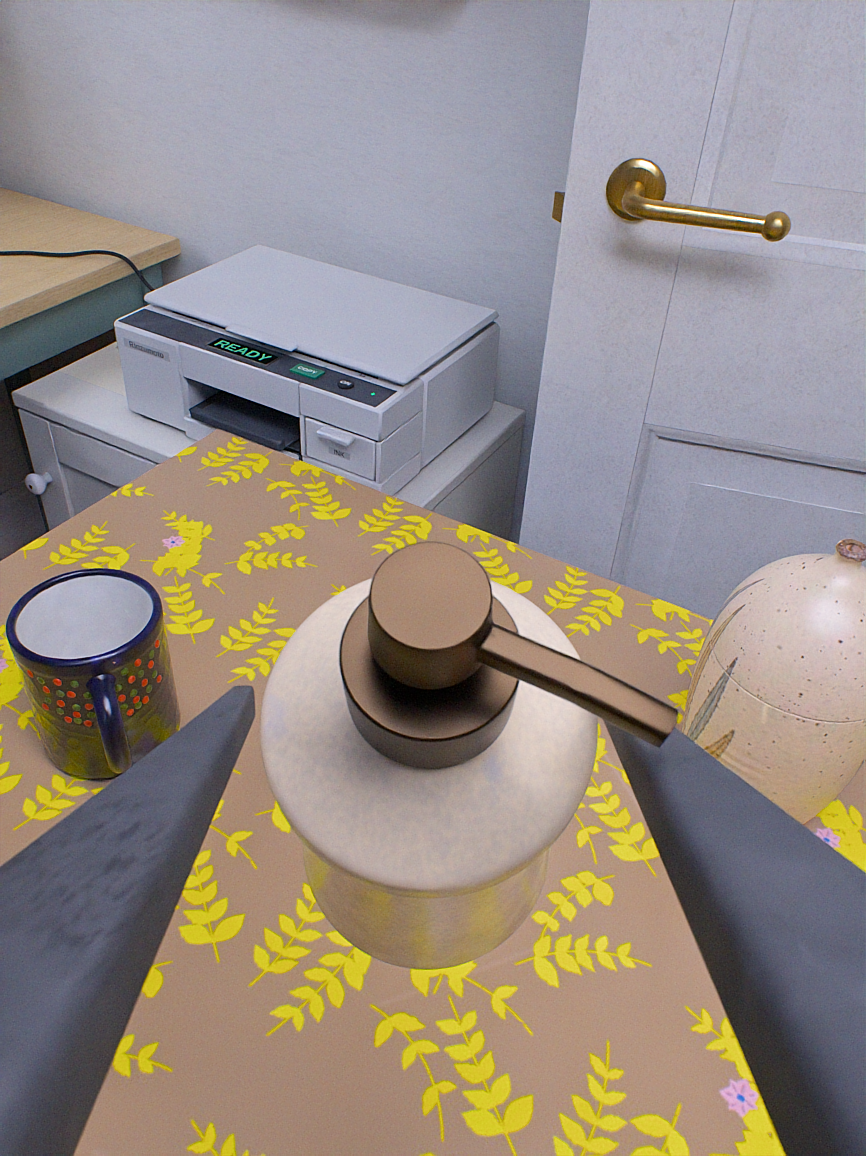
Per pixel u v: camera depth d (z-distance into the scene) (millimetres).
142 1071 477
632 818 614
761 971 97
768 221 752
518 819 173
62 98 1471
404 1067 485
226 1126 459
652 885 576
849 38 719
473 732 152
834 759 535
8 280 1311
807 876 112
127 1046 487
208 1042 490
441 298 1226
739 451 955
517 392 1330
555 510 1044
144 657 575
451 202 1226
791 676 512
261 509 863
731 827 124
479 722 152
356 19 1160
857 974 93
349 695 155
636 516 1028
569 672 138
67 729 582
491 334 1199
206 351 1111
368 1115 466
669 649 742
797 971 94
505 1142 460
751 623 528
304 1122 463
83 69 1419
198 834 137
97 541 815
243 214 1411
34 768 622
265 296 1204
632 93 776
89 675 554
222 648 719
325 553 817
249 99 1299
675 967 535
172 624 737
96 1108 463
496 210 1200
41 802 602
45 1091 83
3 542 1992
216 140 1364
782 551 1004
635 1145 462
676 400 929
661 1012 514
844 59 728
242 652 717
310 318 1158
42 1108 82
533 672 139
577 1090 480
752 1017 97
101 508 853
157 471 904
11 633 563
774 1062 91
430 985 520
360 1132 460
